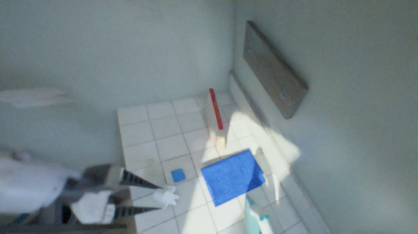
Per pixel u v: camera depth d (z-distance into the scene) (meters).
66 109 0.493
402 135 0.201
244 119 0.681
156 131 0.558
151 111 0.594
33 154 0.572
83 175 0.195
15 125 0.467
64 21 0.341
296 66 0.324
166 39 0.454
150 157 0.509
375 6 0.182
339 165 0.312
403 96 0.187
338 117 0.276
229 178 0.520
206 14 0.446
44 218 0.656
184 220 0.444
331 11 0.227
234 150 0.593
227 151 0.584
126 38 0.412
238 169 0.543
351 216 0.330
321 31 0.250
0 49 0.334
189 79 0.599
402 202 0.229
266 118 0.527
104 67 0.444
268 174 0.576
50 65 0.390
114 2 0.350
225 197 0.490
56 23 0.338
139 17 0.389
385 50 0.187
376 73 0.203
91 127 0.585
